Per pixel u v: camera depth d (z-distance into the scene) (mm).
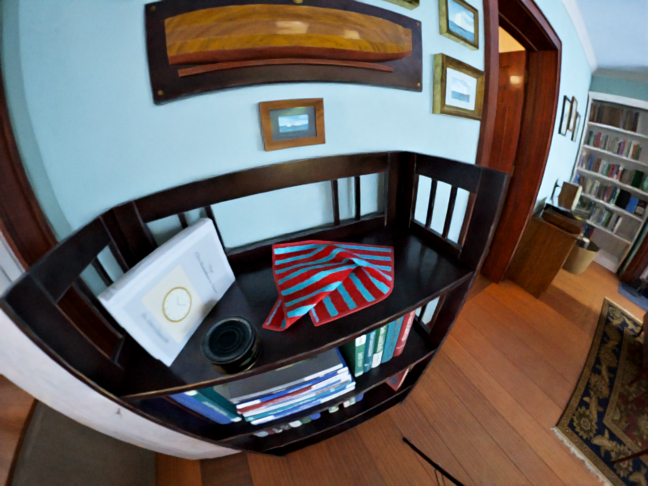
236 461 611
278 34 240
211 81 265
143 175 293
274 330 286
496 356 1028
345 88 387
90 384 119
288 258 449
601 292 1190
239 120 336
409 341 579
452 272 378
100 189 254
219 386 359
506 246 1459
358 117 432
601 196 1445
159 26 171
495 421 689
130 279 176
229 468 573
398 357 536
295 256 455
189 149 318
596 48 697
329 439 753
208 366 225
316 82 348
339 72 348
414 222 528
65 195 212
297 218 490
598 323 938
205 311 304
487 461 527
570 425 486
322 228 497
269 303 336
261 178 373
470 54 450
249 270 418
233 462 604
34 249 136
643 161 884
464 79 470
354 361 449
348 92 394
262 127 341
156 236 354
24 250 115
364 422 786
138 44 178
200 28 190
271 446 503
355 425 766
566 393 651
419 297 331
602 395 510
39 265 96
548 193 1391
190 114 289
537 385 773
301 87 352
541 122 920
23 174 109
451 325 474
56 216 200
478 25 379
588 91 1139
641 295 930
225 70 266
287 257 452
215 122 318
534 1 374
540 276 1318
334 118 412
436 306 1105
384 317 301
